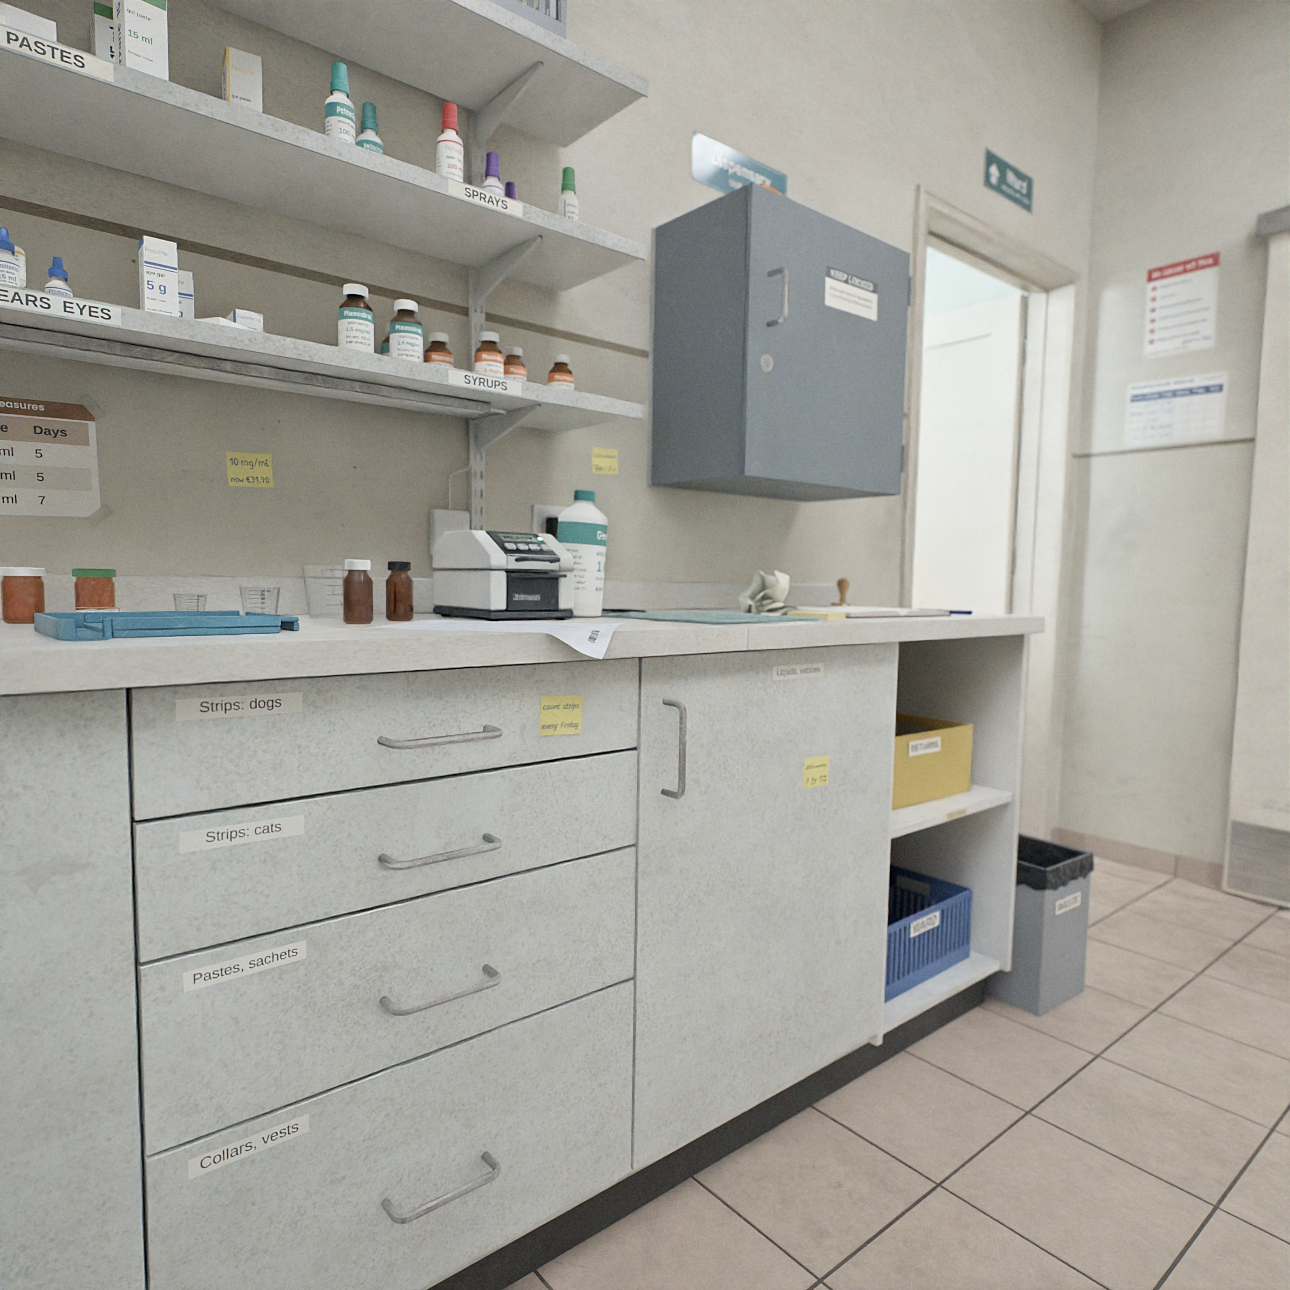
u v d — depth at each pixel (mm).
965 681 1953
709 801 1254
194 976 819
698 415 1649
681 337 1677
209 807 817
